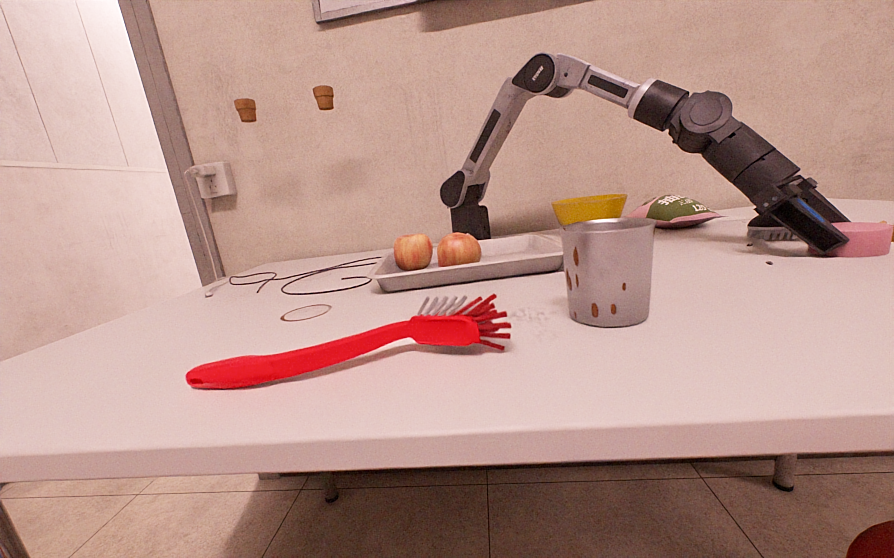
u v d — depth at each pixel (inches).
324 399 10.39
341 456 8.75
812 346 9.71
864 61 31.50
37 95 71.10
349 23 34.79
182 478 51.68
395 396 10.05
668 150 34.76
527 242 27.46
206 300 25.58
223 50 36.54
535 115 35.16
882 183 33.66
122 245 84.80
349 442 8.62
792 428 7.43
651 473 41.94
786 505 36.11
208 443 9.12
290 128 37.79
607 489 40.63
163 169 97.99
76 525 45.80
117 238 83.81
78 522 46.24
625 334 11.86
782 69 32.24
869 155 33.21
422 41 34.55
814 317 11.28
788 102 32.81
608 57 33.35
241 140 38.61
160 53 36.78
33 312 66.97
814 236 16.96
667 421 7.72
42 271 68.97
